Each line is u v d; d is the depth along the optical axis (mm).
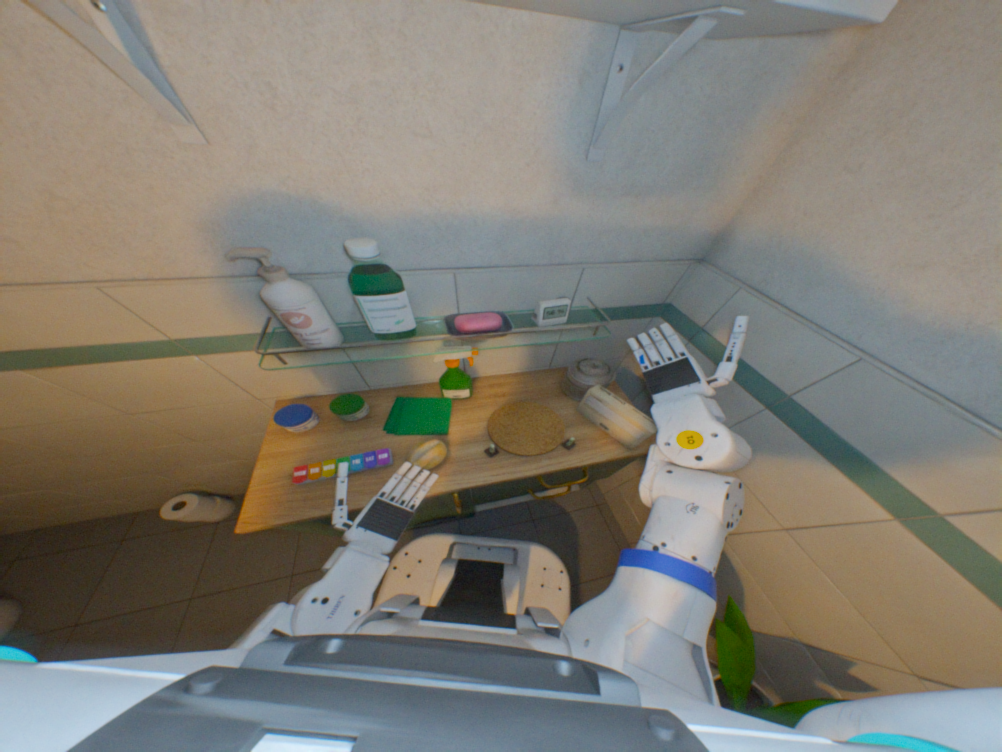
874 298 414
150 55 273
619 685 77
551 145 404
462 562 733
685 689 255
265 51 285
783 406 548
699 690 258
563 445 703
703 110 407
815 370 490
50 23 248
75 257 397
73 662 75
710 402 397
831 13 221
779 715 505
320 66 300
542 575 843
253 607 1009
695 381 424
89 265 409
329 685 69
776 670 681
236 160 348
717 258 620
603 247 570
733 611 565
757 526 651
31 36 252
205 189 365
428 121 355
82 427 683
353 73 309
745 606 728
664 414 393
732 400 645
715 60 363
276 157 353
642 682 249
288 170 366
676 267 648
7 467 755
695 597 283
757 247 543
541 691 75
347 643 90
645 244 585
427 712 63
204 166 346
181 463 929
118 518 1173
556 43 322
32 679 66
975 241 330
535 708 67
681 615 274
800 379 513
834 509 505
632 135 414
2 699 60
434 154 384
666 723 64
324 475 597
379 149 368
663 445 376
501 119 368
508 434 714
